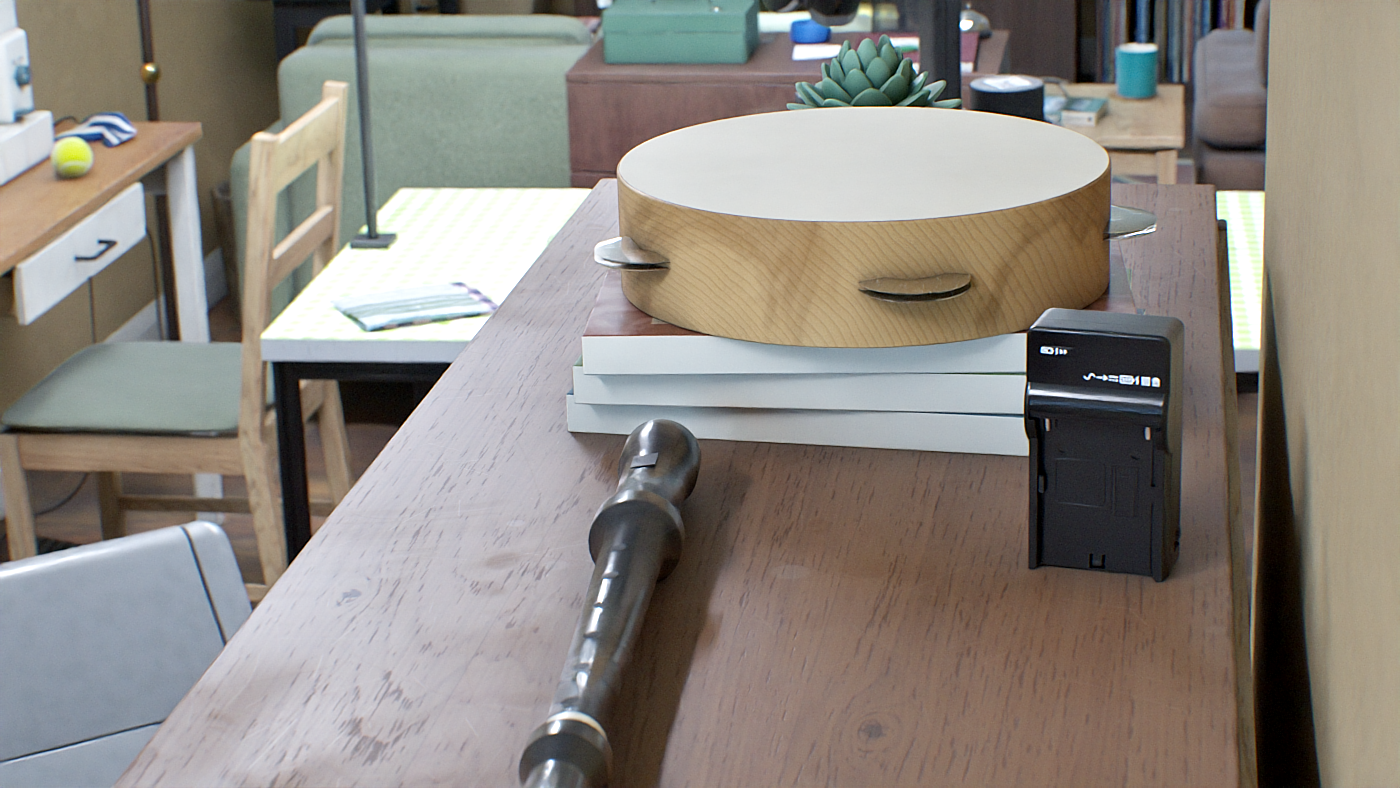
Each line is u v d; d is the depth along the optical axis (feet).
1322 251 3.024
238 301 21.144
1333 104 2.872
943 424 3.513
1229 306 4.320
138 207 15.371
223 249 21.086
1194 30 27.095
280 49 21.582
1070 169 3.588
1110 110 18.502
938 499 3.367
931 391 3.501
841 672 2.893
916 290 3.345
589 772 2.536
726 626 3.017
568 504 3.389
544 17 17.877
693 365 3.509
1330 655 2.724
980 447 3.511
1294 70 3.796
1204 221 4.550
